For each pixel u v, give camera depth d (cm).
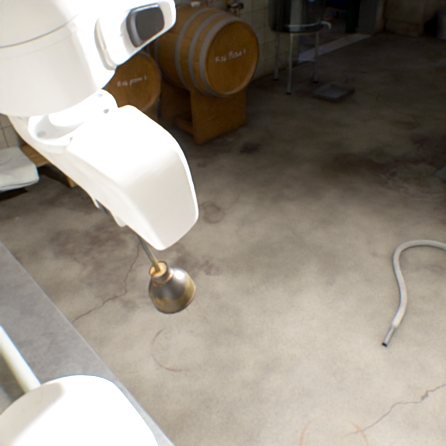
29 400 29.5
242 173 294.4
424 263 219.1
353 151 311.5
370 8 523.5
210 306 202.9
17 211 270.6
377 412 159.4
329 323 192.1
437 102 371.5
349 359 177.4
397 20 527.7
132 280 218.5
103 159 28.4
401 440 151.1
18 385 74.7
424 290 204.9
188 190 30.6
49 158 38.5
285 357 179.4
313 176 287.6
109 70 28.5
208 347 184.9
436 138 321.3
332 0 597.7
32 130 32.2
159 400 166.8
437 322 190.0
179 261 228.1
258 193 274.7
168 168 28.9
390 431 153.7
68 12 24.3
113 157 28.4
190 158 313.7
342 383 169.1
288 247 233.1
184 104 354.6
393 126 339.6
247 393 167.5
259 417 159.8
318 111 367.5
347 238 236.8
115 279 219.6
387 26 539.4
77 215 264.5
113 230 251.3
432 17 515.2
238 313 198.8
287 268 220.5
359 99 383.6
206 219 255.7
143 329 194.0
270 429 156.1
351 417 158.3
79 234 249.7
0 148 298.9
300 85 415.7
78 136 30.0
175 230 31.4
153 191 28.5
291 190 275.8
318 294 205.8
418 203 259.1
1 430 28.4
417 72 429.4
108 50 27.6
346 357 178.2
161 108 345.1
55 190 287.8
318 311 197.7
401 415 158.1
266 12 408.8
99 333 193.3
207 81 294.1
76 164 28.9
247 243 237.1
